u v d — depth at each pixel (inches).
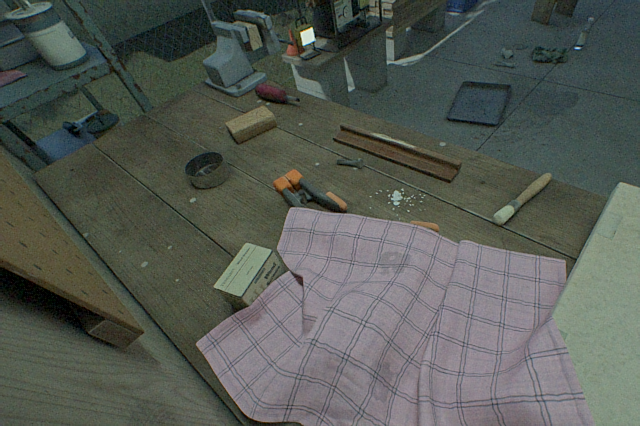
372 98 96.89
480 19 121.78
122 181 26.55
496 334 15.42
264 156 26.31
